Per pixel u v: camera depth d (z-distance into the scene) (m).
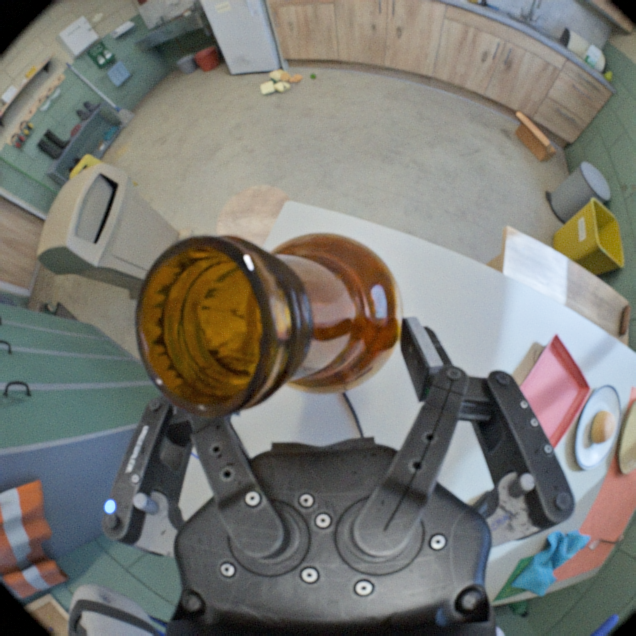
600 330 0.372
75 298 1.373
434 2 0.611
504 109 1.281
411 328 0.108
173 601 0.321
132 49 1.155
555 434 0.339
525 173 1.242
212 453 0.058
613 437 0.307
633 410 0.312
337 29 1.066
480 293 0.414
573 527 0.286
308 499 0.052
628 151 0.511
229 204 0.821
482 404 0.076
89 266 0.675
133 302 1.295
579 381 0.349
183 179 1.425
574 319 0.385
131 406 0.709
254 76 1.628
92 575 0.216
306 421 0.402
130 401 0.737
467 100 1.391
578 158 1.066
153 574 0.387
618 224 0.714
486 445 0.073
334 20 0.980
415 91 1.432
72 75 0.721
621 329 0.586
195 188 1.395
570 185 0.939
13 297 1.249
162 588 0.350
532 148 1.243
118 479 0.050
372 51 1.218
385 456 0.061
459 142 1.310
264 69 1.556
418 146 1.318
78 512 0.325
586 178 0.786
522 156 1.268
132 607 0.071
